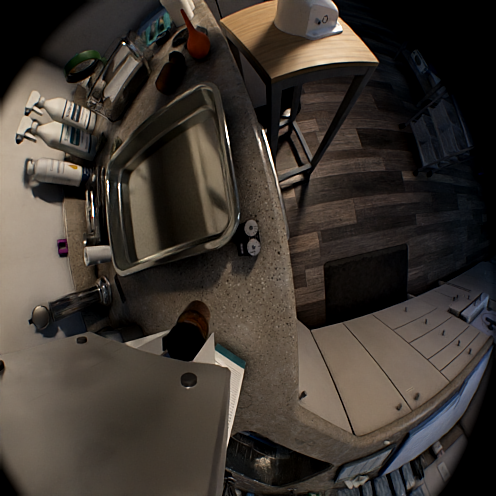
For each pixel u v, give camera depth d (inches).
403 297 28.57
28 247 5.80
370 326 27.33
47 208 7.68
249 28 5.27
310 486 13.04
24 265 5.40
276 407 10.43
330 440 9.72
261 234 8.04
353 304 35.97
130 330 11.72
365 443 8.76
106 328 14.87
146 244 10.58
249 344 9.78
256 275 8.64
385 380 14.13
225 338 10.23
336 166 29.72
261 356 9.72
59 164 6.83
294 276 40.87
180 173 8.52
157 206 9.56
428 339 11.99
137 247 10.96
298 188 35.04
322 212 34.42
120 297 13.32
